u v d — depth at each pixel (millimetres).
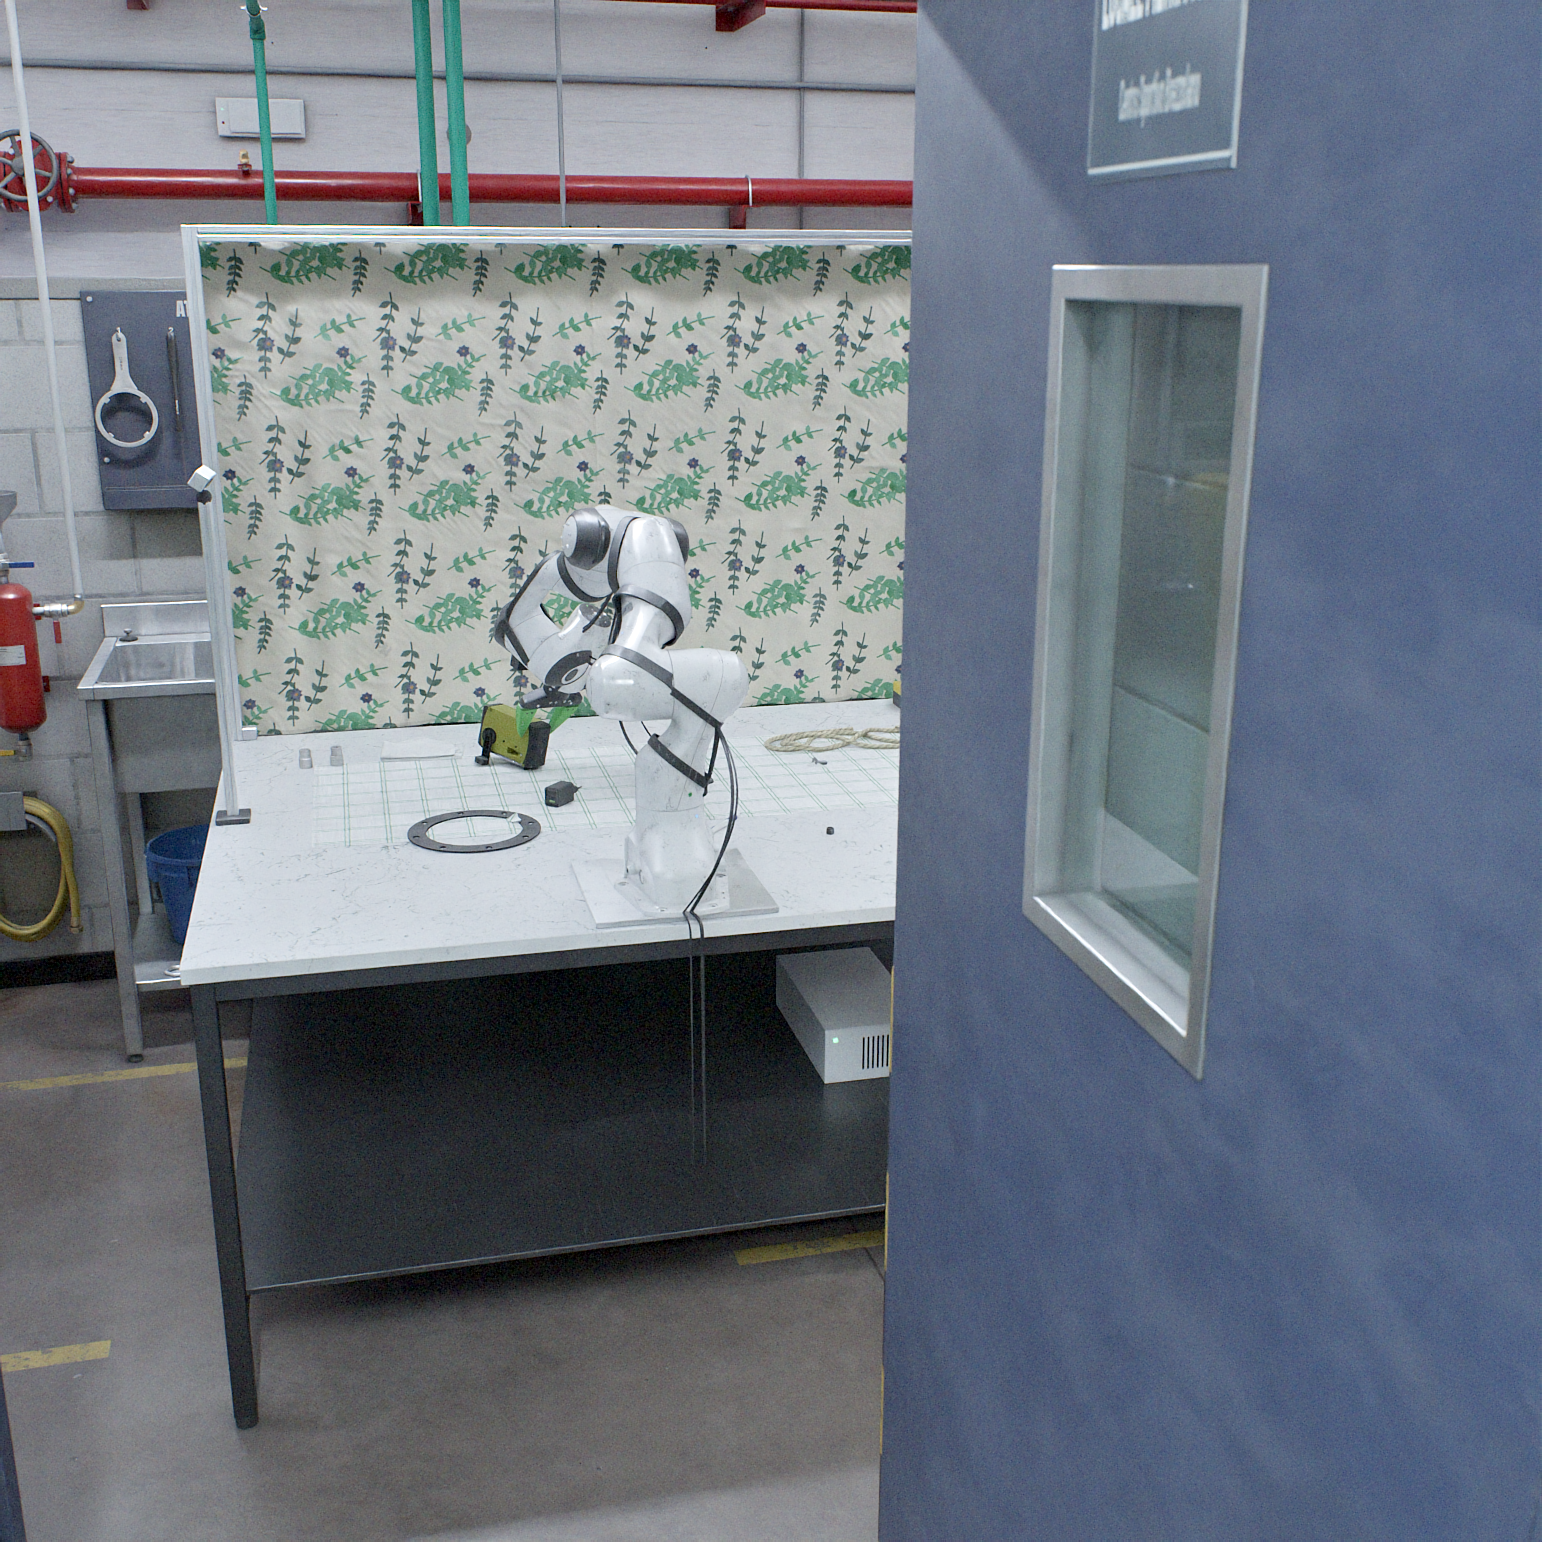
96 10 6414
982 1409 1503
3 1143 3559
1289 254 892
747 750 3561
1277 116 894
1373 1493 890
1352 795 867
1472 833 773
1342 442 855
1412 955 825
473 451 3619
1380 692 837
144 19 6463
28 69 6411
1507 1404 775
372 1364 2842
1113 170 1086
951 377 1409
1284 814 933
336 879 2805
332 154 6760
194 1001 2470
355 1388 2781
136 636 4161
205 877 2813
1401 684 819
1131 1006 1137
